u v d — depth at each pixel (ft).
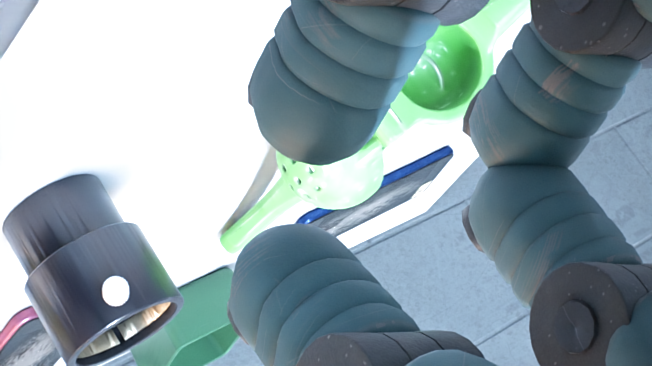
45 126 1.436
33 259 1.584
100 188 1.649
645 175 7.051
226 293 2.510
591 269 0.436
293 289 0.400
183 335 2.416
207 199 2.077
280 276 0.408
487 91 0.495
